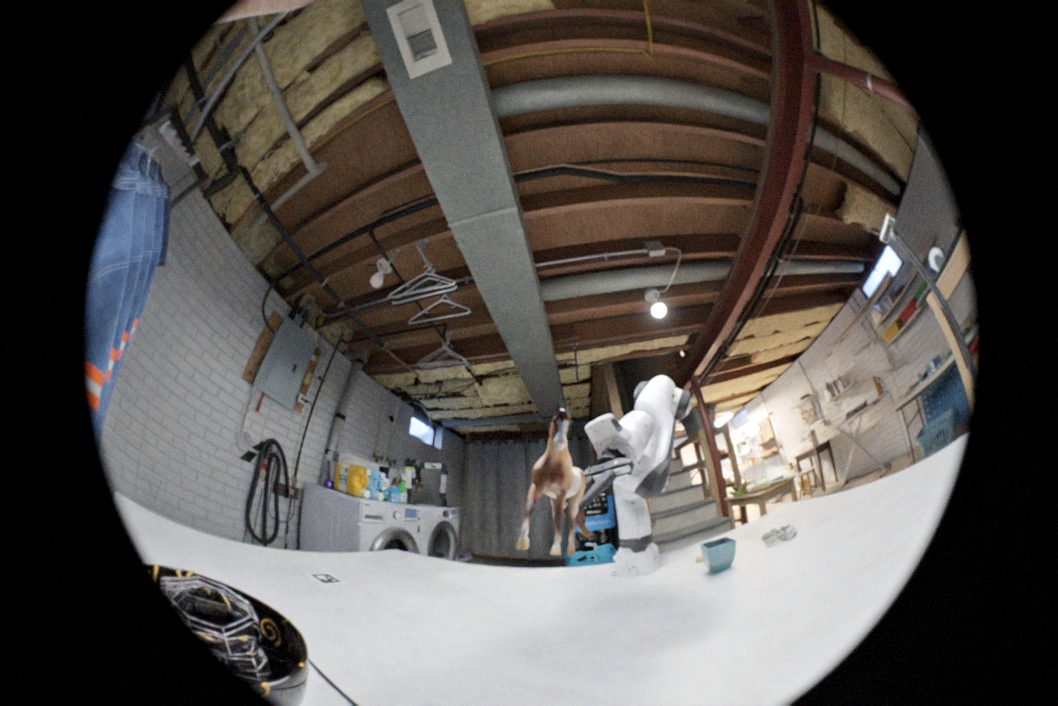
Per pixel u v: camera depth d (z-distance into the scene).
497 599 0.447
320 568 0.352
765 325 2.059
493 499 3.776
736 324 1.950
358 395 2.250
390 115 0.844
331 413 1.834
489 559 3.163
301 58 0.290
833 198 0.895
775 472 3.097
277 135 0.566
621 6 0.399
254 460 0.924
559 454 0.261
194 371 0.586
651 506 2.016
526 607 0.399
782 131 0.563
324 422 1.725
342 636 0.127
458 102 0.595
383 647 0.144
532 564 2.885
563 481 0.247
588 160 1.154
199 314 0.647
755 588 0.195
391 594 0.364
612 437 0.457
